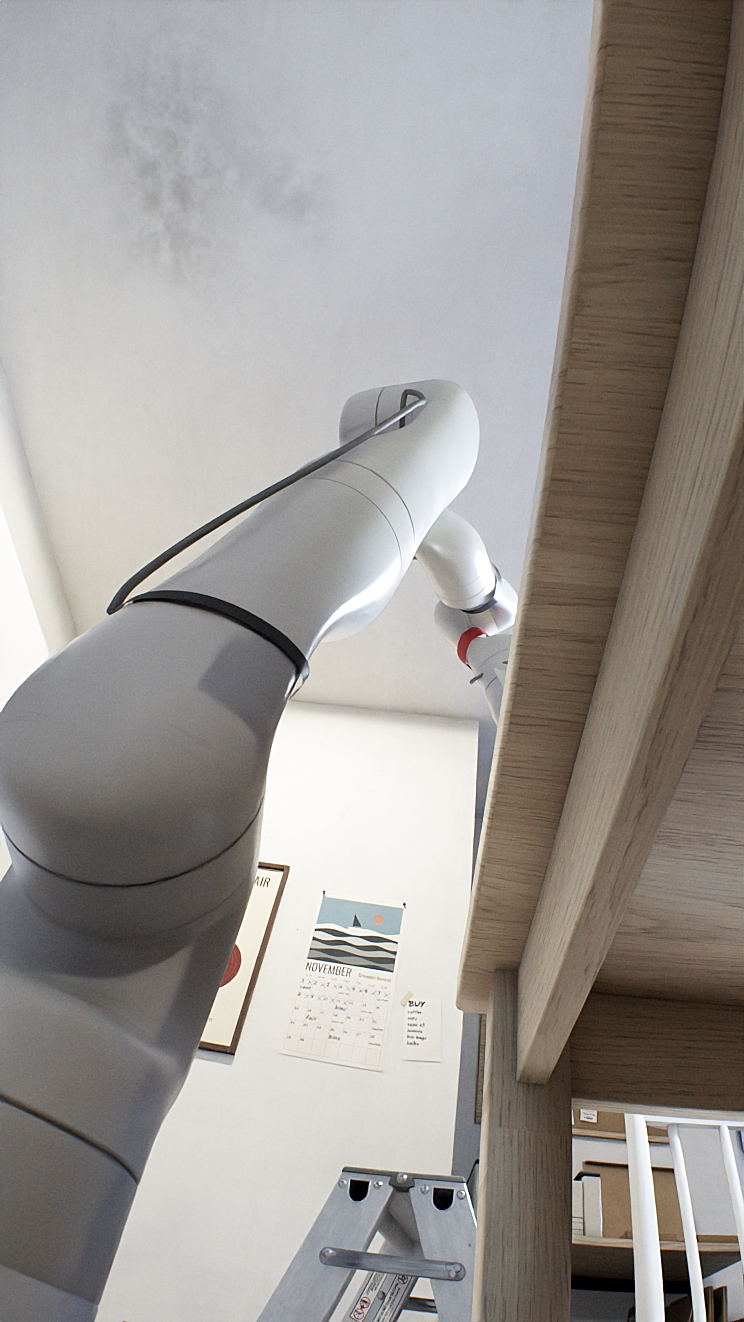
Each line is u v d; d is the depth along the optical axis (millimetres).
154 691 214
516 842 404
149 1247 1468
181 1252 1464
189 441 2438
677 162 200
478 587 739
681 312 227
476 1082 2398
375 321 2105
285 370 2238
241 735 218
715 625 209
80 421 2450
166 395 2347
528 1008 416
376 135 1794
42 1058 144
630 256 219
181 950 230
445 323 2078
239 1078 1816
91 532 2734
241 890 248
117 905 208
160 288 2131
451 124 1752
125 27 1682
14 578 2084
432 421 481
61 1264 125
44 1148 133
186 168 1906
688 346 218
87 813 185
